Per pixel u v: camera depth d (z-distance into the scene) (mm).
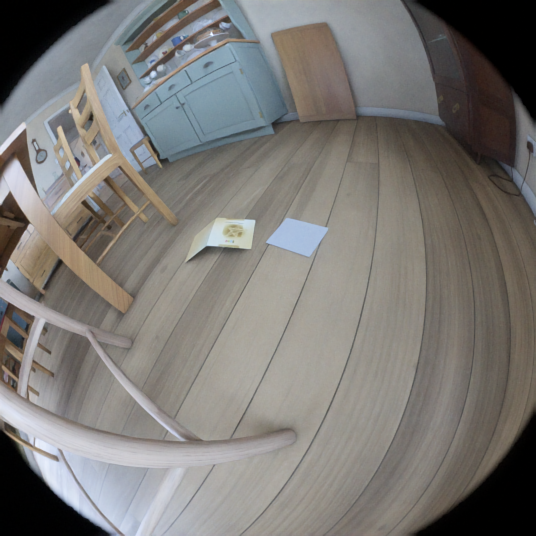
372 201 565
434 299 330
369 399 276
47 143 1248
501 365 154
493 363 173
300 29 687
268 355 398
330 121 1218
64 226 1719
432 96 701
